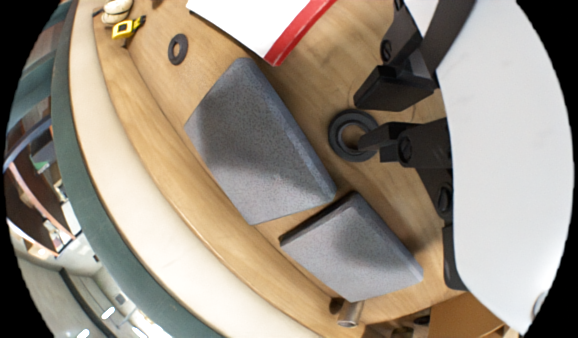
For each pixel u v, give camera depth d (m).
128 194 0.180
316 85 0.148
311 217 0.215
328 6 0.106
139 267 0.146
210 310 0.180
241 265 0.224
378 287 0.195
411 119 0.127
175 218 0.214
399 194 0.159
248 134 0.171
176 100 0.224
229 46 0.159
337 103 0.148
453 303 0.165
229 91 0.159
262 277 0.233
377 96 0.079
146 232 0.178
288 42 0.127
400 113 0.129
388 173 0.155
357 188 0.175
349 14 0.106
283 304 0.228
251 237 0.256
